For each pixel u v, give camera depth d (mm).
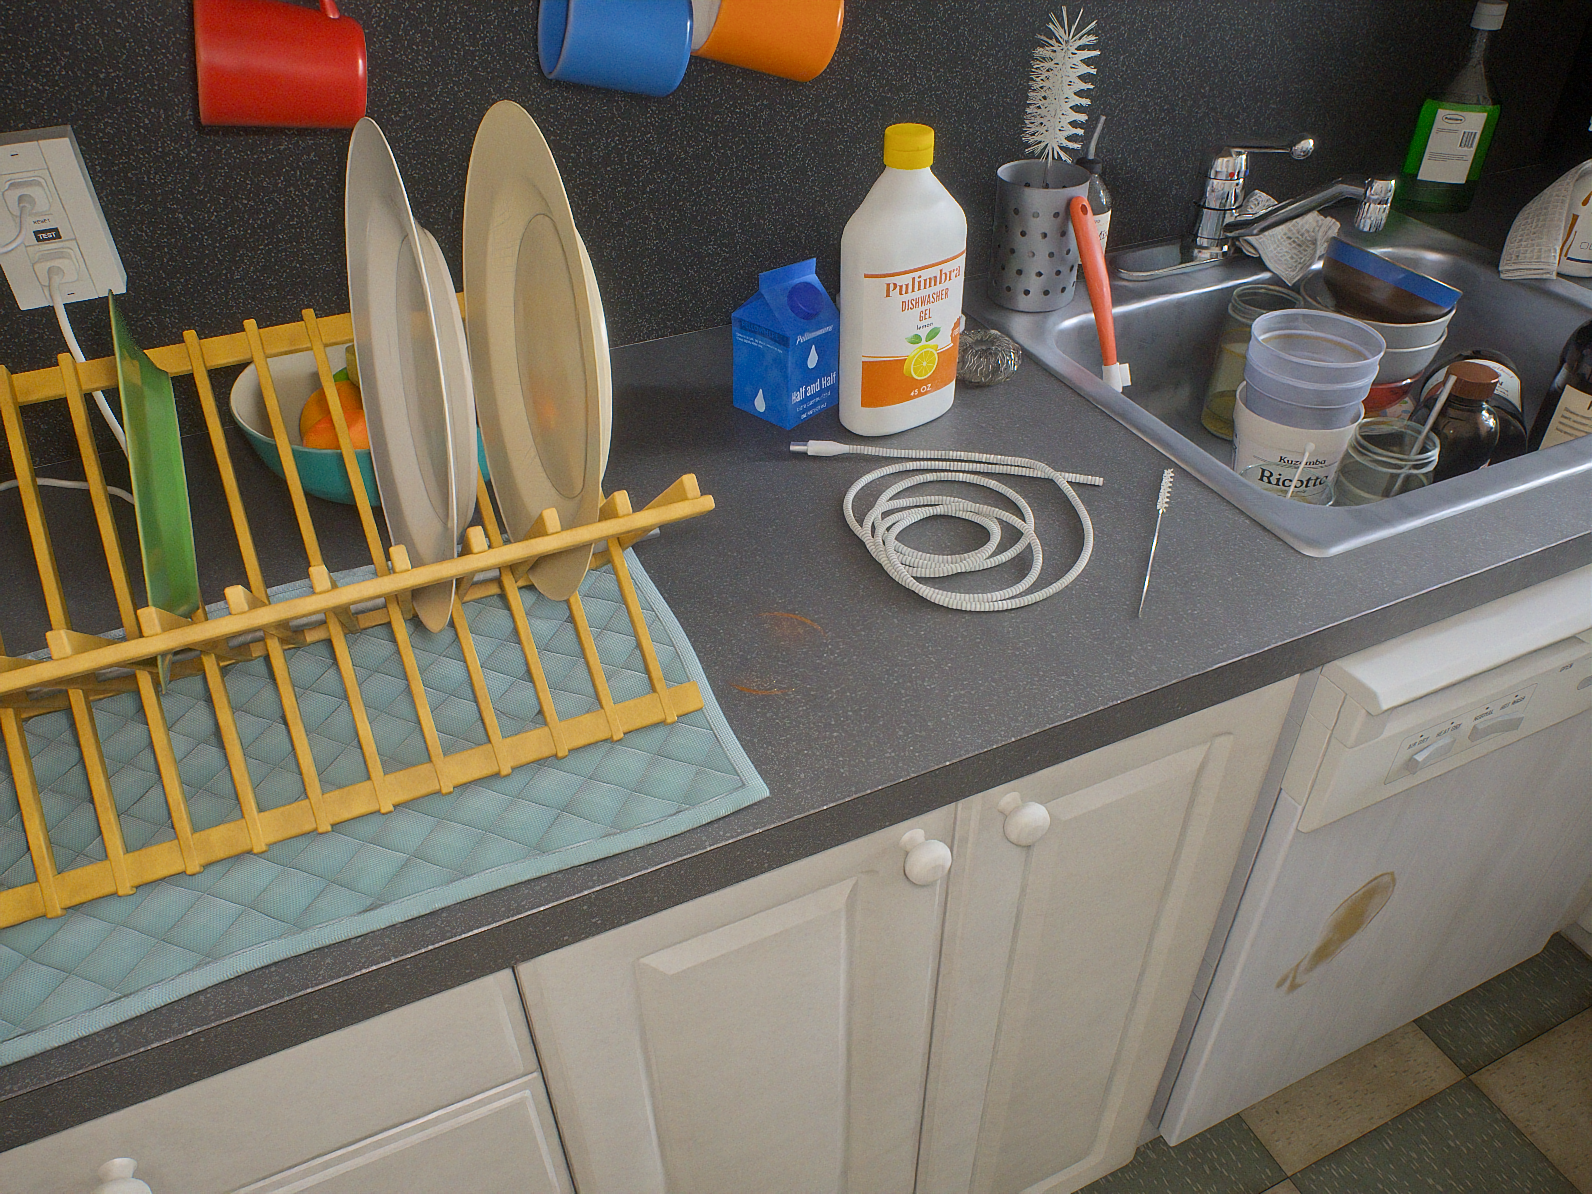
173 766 626
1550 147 1517
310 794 640
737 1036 802
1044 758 735
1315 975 1163
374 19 900
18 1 801
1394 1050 1529
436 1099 699
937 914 830
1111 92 1222
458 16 923
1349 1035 1320
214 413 677
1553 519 892
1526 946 1425
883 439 998
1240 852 1021
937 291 940
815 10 816
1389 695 829
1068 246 1157
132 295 936
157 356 687
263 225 949
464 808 663
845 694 743
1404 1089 1485
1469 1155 1416
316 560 671
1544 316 1239
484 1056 695
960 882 819
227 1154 647
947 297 952
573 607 704
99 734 714
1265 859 992
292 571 855
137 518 498
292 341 711
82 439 654
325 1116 664
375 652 775
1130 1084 1166
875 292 914
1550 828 1218
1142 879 926
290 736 713
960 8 1098
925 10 1085
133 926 599
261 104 707
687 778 678
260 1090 629
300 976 581
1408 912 1175
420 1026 655
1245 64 1274
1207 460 961
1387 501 911
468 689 745
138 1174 625
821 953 788
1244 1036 1174
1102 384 1069
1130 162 1283
